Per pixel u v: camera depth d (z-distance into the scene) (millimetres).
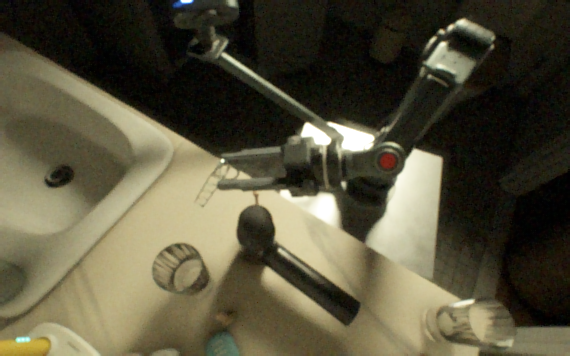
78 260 502
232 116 1756
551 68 1782
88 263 509
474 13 1622
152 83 1820
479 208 1610
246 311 495
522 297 1371
